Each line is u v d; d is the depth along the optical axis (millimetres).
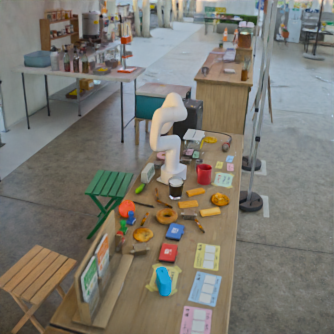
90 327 1055
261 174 3408
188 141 2429
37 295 1448
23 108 4444
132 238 1481
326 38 12194
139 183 1905
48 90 4630
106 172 2503
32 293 1456
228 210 1706
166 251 1393
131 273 1292
